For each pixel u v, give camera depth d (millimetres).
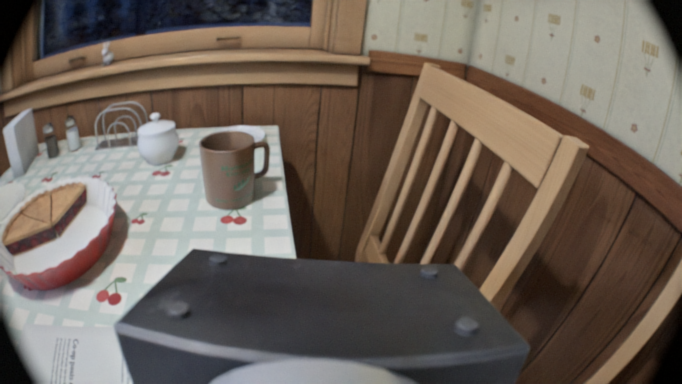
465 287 98
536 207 323
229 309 76
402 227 1143
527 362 633
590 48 446
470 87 458
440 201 1103
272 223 450
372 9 751
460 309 84
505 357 62
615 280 421
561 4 488
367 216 1085
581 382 448
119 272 323
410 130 656
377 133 940
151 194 475
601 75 435
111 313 270
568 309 535
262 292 87
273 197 507
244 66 751
